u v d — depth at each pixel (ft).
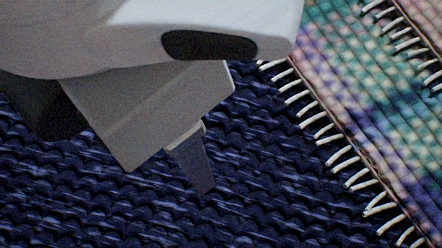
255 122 2.475
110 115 1.441
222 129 2.461
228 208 2.376
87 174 2.386
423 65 2.535
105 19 1.262
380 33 2.584
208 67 1.472
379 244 2.365
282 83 2.526
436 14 2.594
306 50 2.540
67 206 2.349
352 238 2.366
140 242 2.325
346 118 2.467
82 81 1.461
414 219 2.369
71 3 1.213
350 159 2.430
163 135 1.543
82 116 1.468
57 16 1.224
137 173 2.396
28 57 1.312
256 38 1.284
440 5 2.607
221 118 2.473
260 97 2.505
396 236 2.377
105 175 2.388
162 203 2.369
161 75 1.448
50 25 1.238
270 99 2.505
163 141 1.559
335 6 2.603
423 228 2.361
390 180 2.406
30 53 1.301
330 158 2.423
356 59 2.539
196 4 1.277
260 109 2.491
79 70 1.353
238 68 2.535
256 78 2.527
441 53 2.546
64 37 1.271
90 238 2.320
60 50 1.297
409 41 2.563
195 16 1.274
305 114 2.494
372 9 2.613
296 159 2.441
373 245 2.363
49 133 1.533
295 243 2.351
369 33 2.579
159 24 1.269
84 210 2.348
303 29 2.565
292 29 1.299
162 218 2.353
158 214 2.357
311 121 2.469
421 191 2.400
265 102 2.500
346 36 2.567
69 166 2.391
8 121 2.429
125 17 1.263
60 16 1.226
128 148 1.504
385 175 2.411
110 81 1.455
